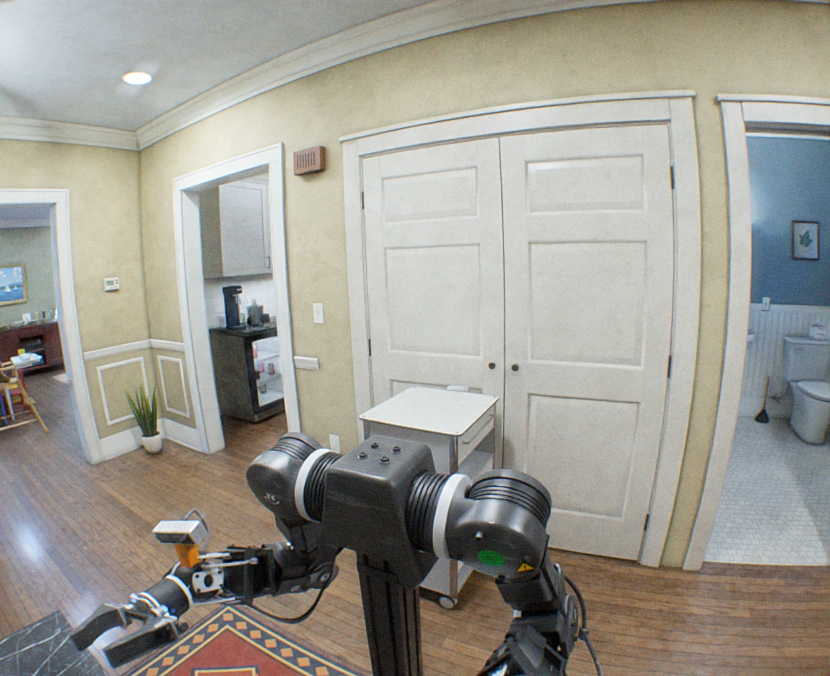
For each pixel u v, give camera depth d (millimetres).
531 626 448
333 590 1731
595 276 1685
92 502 2291
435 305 2050
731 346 1438
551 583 453
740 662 1020
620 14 1414
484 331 1951
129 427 3163
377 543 458
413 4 1698
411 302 2108
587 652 1274
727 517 1931
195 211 2970
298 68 2174
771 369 3115
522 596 447
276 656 1318
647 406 1651
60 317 2665
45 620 642
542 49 1602
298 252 2392
